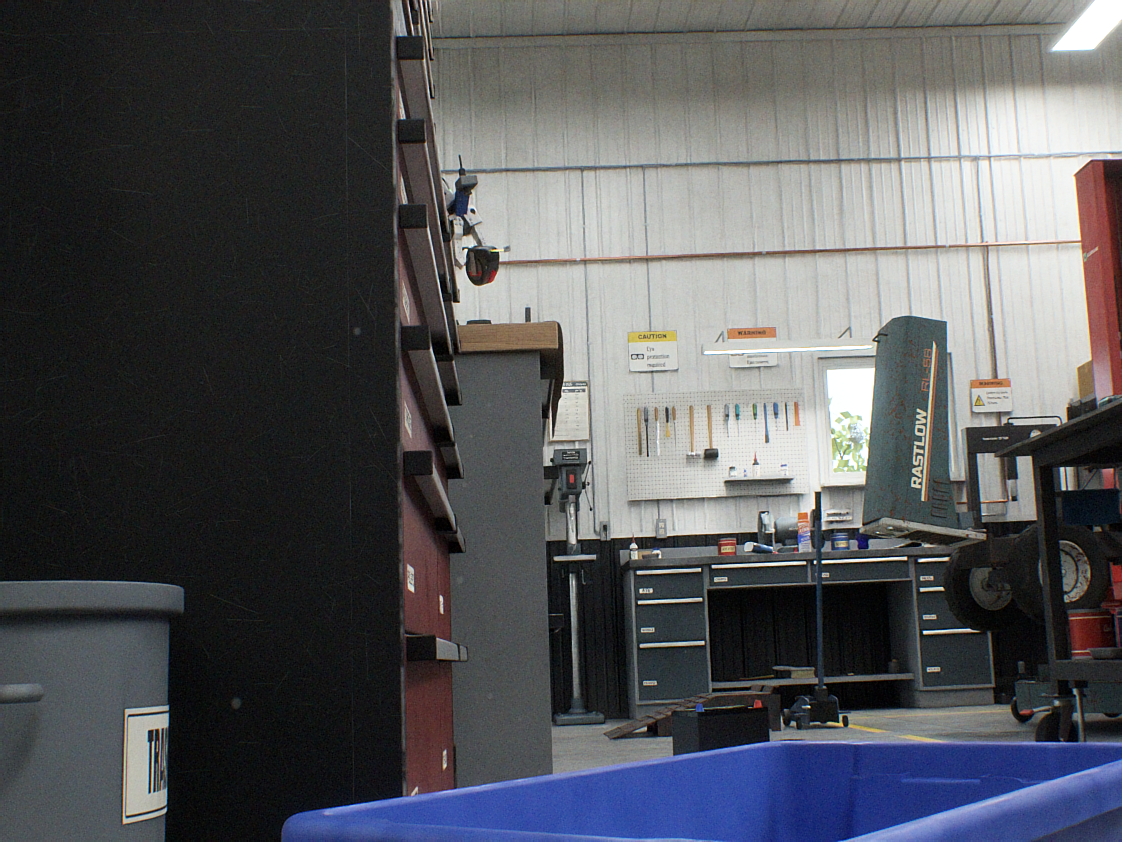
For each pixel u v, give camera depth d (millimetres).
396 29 1350
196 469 1239
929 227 9298
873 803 1172
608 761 5133
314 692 1215
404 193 1393
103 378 1247
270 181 1282
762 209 9260
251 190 1280
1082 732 3937
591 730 7446
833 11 9223
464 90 9292
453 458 2112
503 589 2318
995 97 9457
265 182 1282
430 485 1498
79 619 970
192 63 1296
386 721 1215
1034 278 9279
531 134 9268
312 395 1254
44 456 1235
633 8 9053
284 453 1245
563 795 1024
